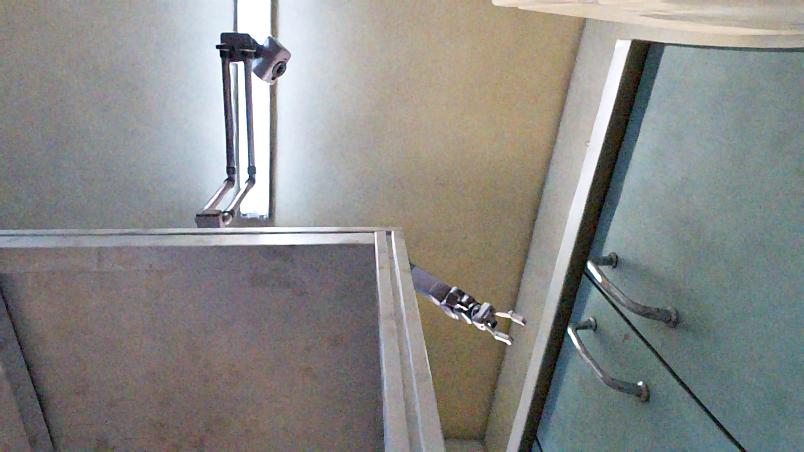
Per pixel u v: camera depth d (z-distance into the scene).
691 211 0.488
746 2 0.550
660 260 0.530
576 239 0.683
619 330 0.596
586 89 1.992
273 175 2.232
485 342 2.670
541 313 2.247
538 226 2.359
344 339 0.756
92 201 2.229
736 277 0.426
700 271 0.470
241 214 2.246
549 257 2.208
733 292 0.428
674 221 0.513
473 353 2.694
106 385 0.762
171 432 0.806
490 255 2.462
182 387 0.772
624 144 0.618
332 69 2.069
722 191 0.450
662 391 0.510
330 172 2.242
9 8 1.920
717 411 0.436
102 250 0.634
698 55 0.497
